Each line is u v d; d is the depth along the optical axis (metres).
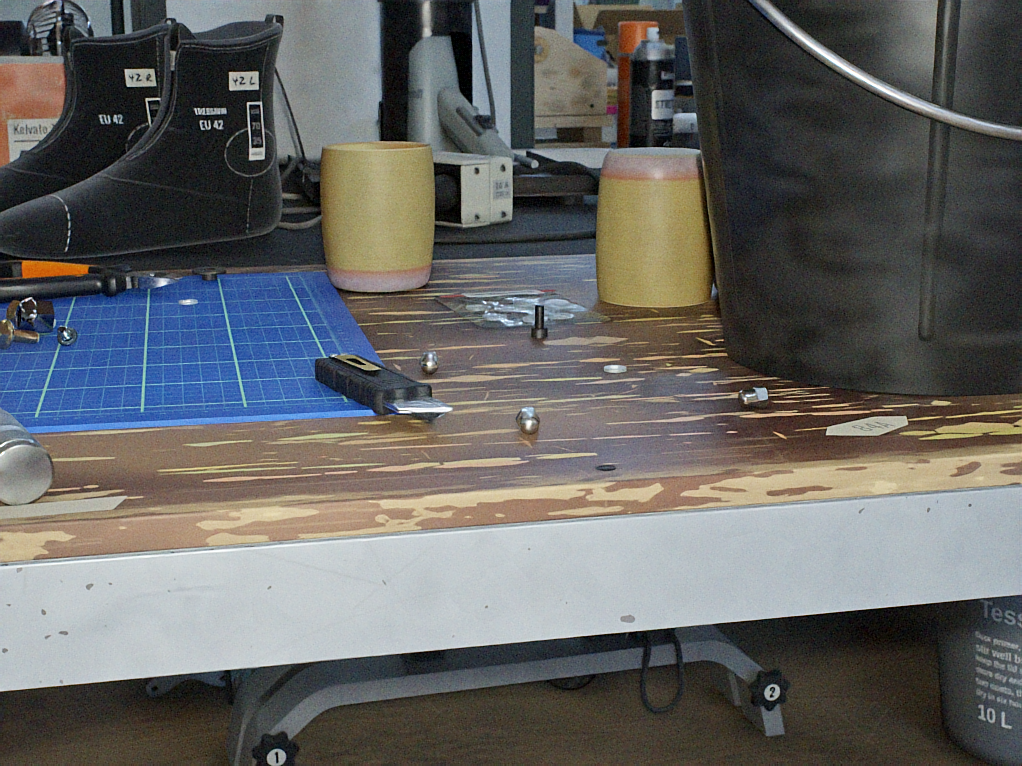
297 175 1.888
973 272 0.795
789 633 2.125
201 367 0.877
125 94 1.524
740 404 0.792
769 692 1.773
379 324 1.018
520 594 0.667
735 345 0.896
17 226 1.354
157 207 1.411
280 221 1.625
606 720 1.862
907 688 1.949
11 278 1.079
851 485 0.695
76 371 0.867
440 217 1.590
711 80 0.845
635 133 2.269
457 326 1.010
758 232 0.843
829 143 0.794
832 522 0.694
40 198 1.394
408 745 1.799
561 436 0.742
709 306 1.079
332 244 1.133
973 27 0.751
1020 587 0.725
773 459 0.702
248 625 0.641
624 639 1.771
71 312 1.044
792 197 0.817
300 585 0.643
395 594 0.653
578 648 1.746
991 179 0.777
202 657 0.639
